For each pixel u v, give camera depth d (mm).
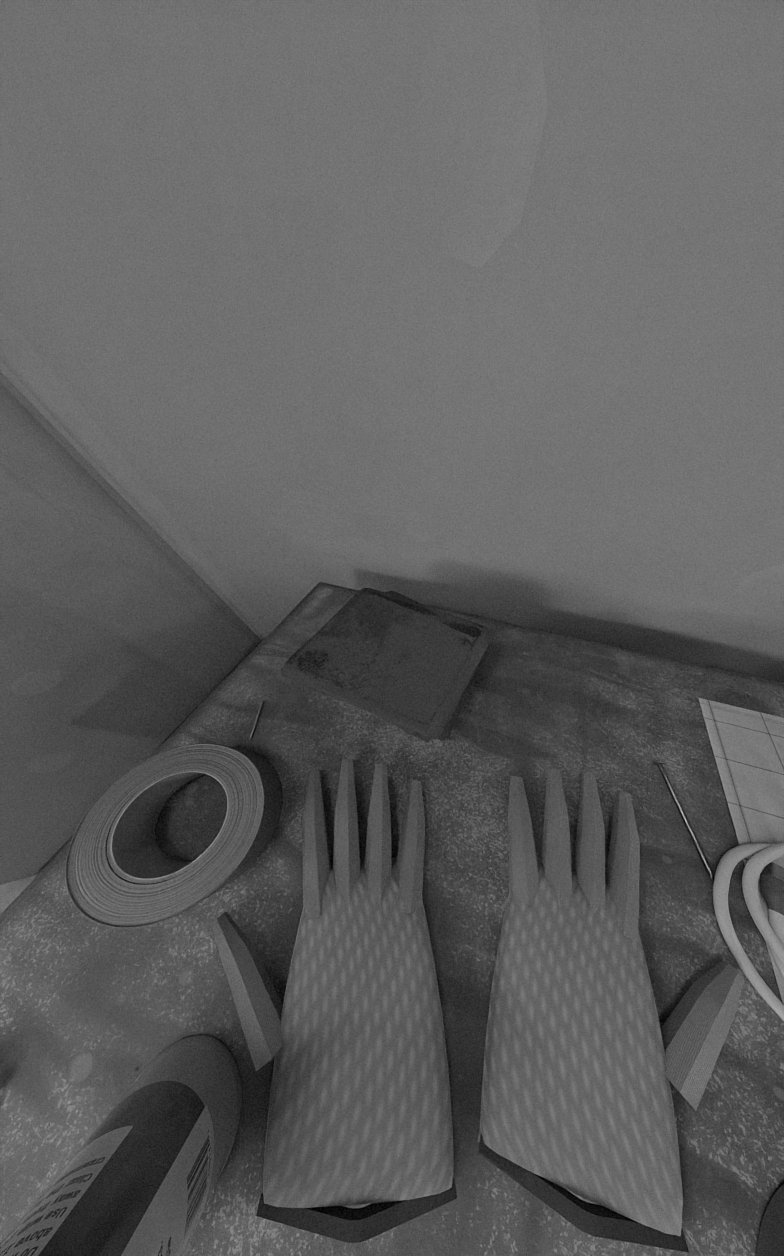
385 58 152
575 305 204
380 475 367
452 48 145
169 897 191
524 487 326
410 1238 142
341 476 386
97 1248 102
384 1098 156
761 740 305
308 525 490
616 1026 172
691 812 262
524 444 289
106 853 206
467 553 439
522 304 211
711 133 144
